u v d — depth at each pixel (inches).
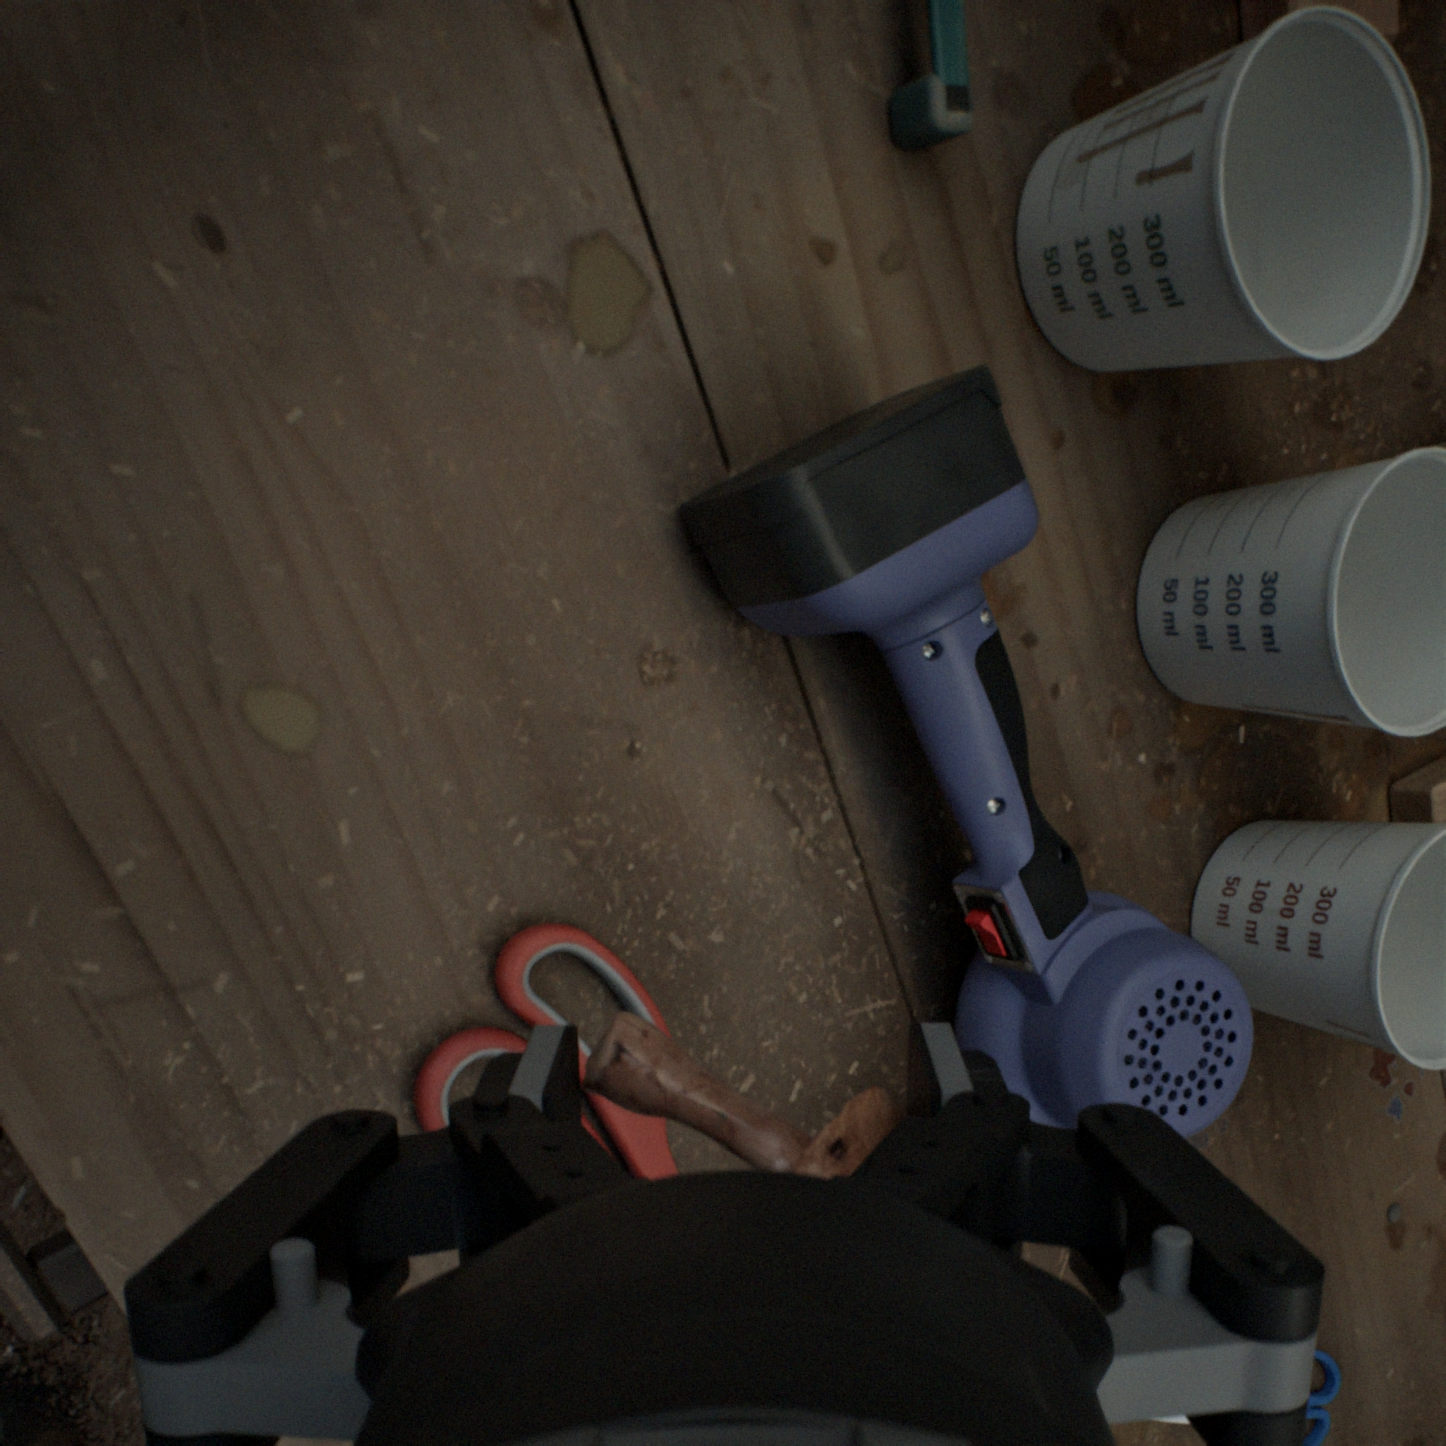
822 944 21.13
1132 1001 19.61
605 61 17.20
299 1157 8.52
